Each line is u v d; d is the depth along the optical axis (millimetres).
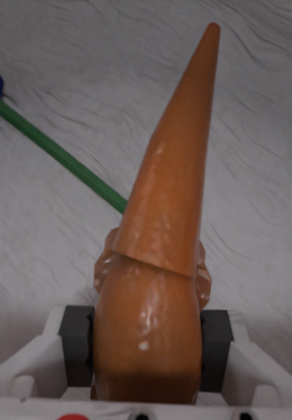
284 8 199
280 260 190
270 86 177
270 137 186
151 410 75
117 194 194
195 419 72
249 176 194
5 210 214
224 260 194
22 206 212
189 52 190
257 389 88
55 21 217
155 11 191
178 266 90
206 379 112
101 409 76
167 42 194
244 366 99
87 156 209
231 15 176
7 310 208
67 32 216
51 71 217
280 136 183
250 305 191
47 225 209
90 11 207
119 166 206
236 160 195
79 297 203
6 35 225
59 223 208
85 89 213
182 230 88
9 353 206
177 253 89
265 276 190
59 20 216
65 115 213
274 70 174
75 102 213
